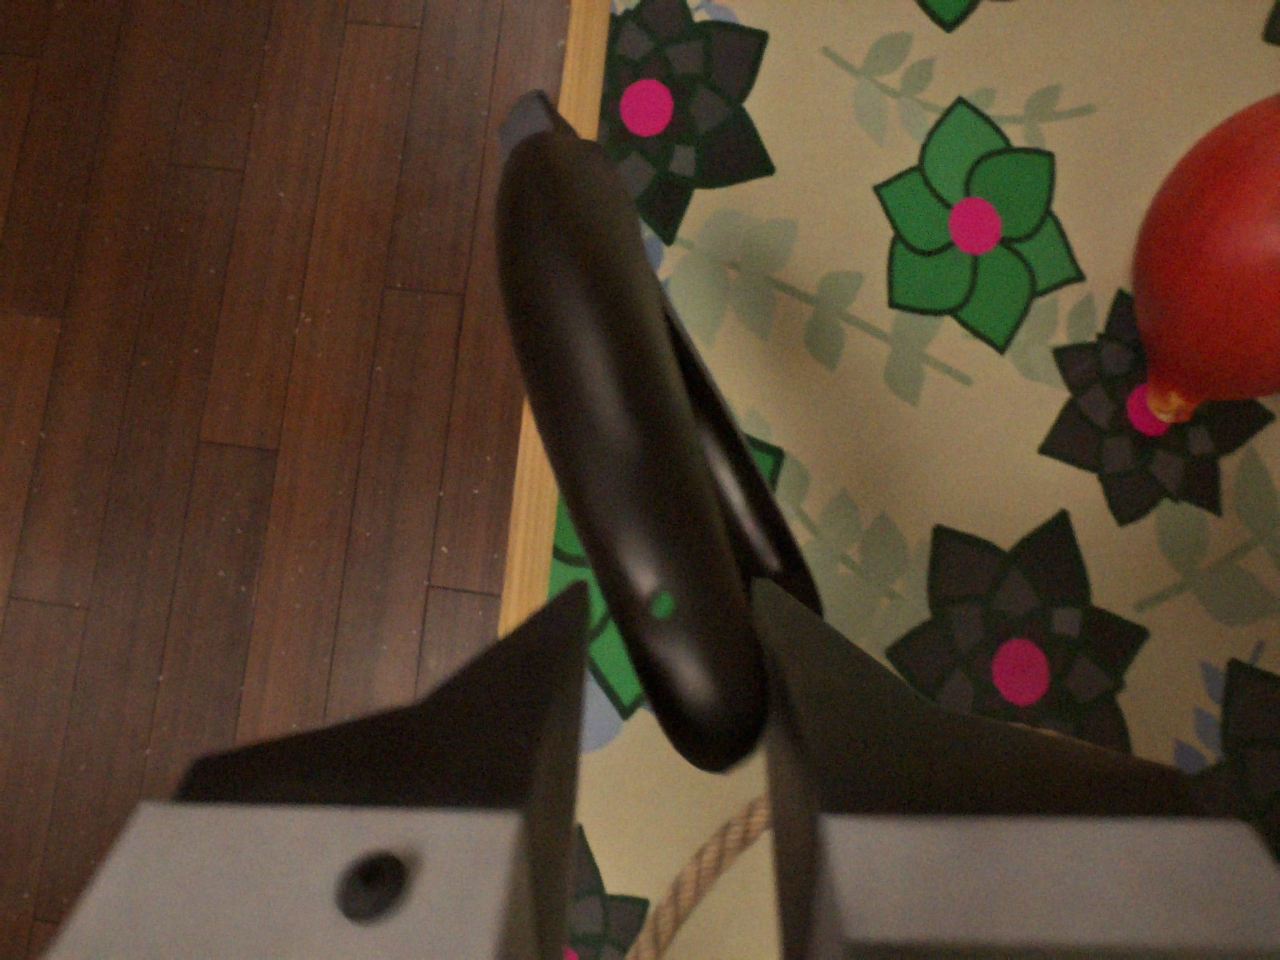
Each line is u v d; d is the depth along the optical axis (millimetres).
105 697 1106
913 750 84
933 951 64
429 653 1087
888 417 285
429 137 1191
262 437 1143
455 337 1146
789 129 302
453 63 1205
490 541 1103
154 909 69
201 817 76
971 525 278
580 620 124
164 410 1158
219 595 1116
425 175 1183
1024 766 81
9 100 1243
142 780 1087
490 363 1138
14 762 1101
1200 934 63
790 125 302
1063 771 80
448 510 1113
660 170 303
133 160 1216
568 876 107
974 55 302
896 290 291
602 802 273
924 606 275
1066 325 286
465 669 105
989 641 272
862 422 285
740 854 268
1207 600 270
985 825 72
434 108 1197
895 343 288
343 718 1082
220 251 1187
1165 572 272
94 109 1232
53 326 1187
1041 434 281
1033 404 282
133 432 1156
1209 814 75
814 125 301
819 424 286
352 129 1201
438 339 1147
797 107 303
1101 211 290
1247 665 266
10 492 1155
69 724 1104
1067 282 288
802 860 86
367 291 1164
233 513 1131
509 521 1105
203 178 1205
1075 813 76
